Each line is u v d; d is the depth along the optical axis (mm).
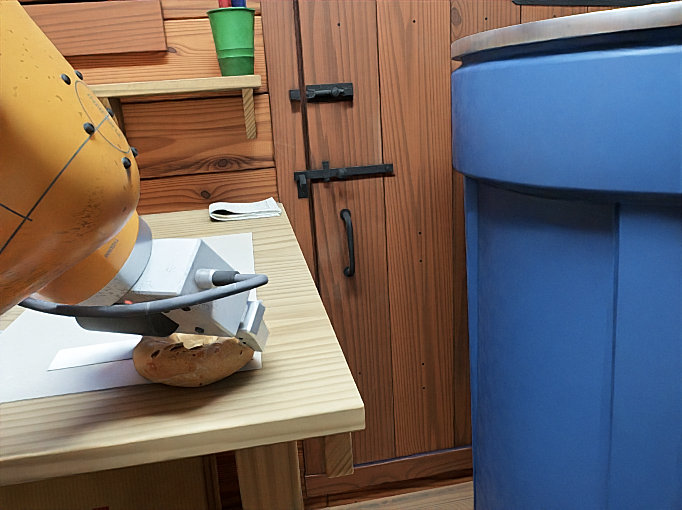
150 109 979
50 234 175
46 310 255
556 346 686
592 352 651
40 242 175
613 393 635
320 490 1231
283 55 979
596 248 617
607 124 545
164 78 970
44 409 359
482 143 686
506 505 832
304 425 337
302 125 1019
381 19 993
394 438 1235
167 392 371
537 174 613
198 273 308
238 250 721
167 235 839
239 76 865
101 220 185
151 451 324
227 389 370
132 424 336
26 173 161
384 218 1092
